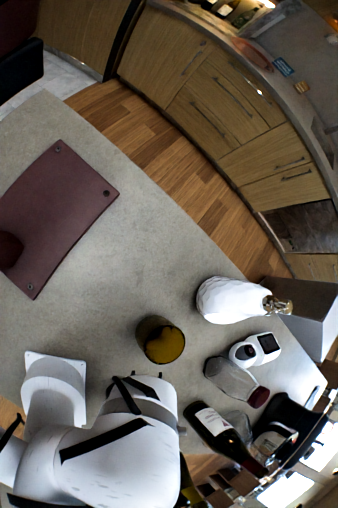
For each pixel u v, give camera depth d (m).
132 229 0.362
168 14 0.420
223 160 1.372
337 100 0.709
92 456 0.065
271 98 0.715
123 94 1.186
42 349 0.281
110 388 0.338
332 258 1.363
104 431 0.091
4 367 0.235
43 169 0.270
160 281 0.389
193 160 1.483
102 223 0.336
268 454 0.410
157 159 1.344
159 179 1.355
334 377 1.848
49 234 0.283
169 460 0.077
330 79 0.598
